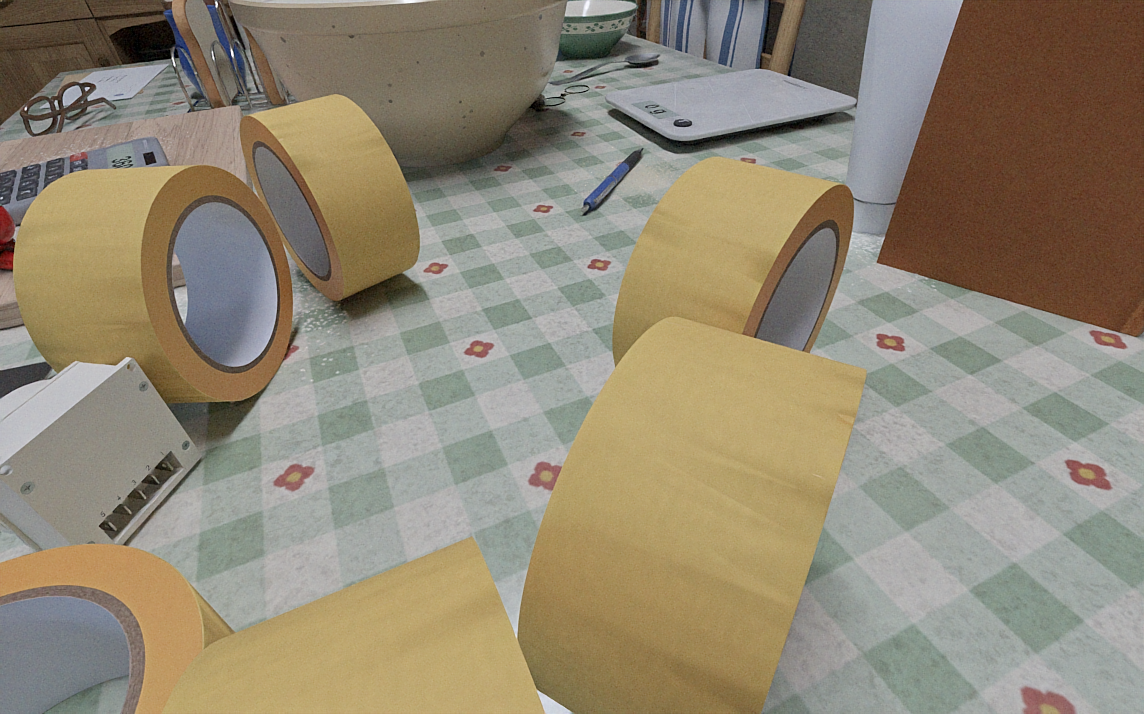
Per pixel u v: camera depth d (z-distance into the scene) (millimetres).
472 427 269
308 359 315
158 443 236
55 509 198
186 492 246
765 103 582
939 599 196
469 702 76
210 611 161
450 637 85
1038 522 217
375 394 290
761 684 98
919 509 224
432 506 235
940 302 331
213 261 306
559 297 352
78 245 218
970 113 296
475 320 337
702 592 103
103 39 1992
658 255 204
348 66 420
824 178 475
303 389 295
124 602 154
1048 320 314
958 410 264
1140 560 204
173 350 232
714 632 102
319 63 425
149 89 820
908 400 271
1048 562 205
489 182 499
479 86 452
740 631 100
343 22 391
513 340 320
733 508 106
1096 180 277
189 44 624
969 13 276
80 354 228
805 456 108
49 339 224
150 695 135
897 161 364
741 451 111
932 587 199
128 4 1969
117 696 183
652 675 108
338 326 338
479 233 424
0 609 155
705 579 104
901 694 174
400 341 324
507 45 441
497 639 84
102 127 617
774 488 106
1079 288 304
